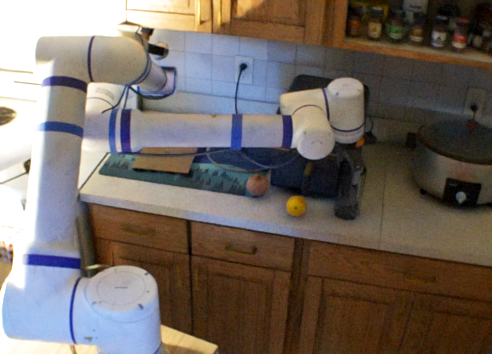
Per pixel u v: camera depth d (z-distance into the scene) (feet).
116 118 5.046
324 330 7.257
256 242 6.720
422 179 6.824
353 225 6.436
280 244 6.663
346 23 6.833
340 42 6.324
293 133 5.227
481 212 6.695
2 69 8.604
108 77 4.822
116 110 5.108
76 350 5.054
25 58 8.403
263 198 6.780
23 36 8.211
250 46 7.603
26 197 6.801
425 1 6.547
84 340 4.372
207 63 7.856
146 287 4.423
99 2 7.702
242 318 7.437
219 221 6.549
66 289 4.388
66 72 4.712
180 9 6.450
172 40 7.779
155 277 7.370
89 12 7.809
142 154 5.309
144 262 7.283
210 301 7.415
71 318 4.302
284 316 7.256
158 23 6.568
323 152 5.250
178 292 7.417
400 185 7.083
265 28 6.348
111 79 4.848
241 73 7.808
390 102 7.606
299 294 7.099
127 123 5.040
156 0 6.430
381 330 7.077
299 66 7.611
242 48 7.640
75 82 4.742
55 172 4.567
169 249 7.056
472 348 6.936
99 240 7.229
